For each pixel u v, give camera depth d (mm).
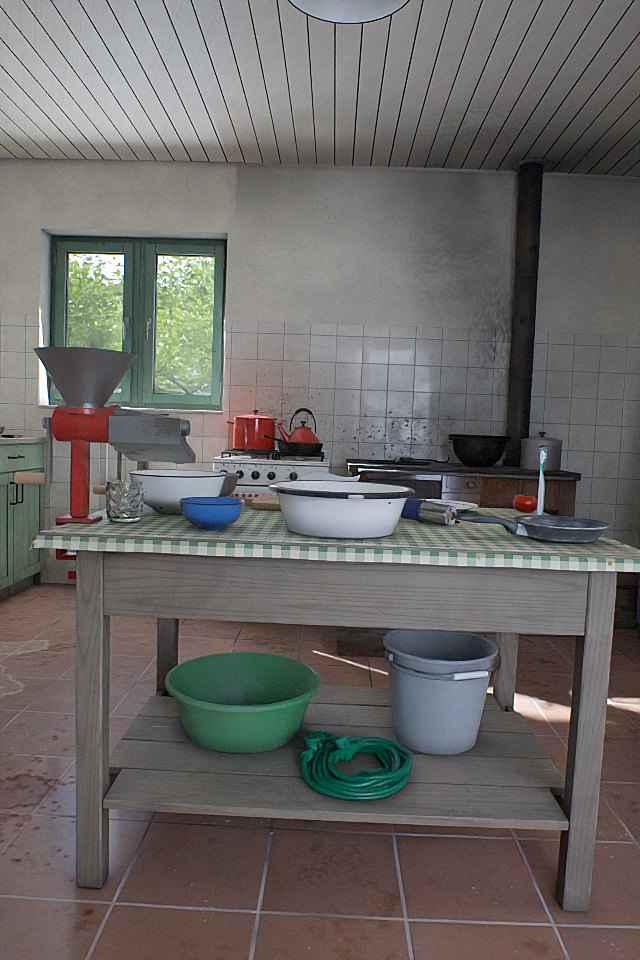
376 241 3917
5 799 1742
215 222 3930
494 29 2502
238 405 4007
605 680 1358
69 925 1309
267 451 3572
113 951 1248
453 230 3902
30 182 3937
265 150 3717
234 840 1614
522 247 3746
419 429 3993
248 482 3428
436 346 3955
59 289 4107
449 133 3412
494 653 1673
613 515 4004
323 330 3963
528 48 2617
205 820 1692
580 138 3396
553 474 3303
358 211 3906
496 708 1964
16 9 2469
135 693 2481
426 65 2779
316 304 3952
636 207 3867
